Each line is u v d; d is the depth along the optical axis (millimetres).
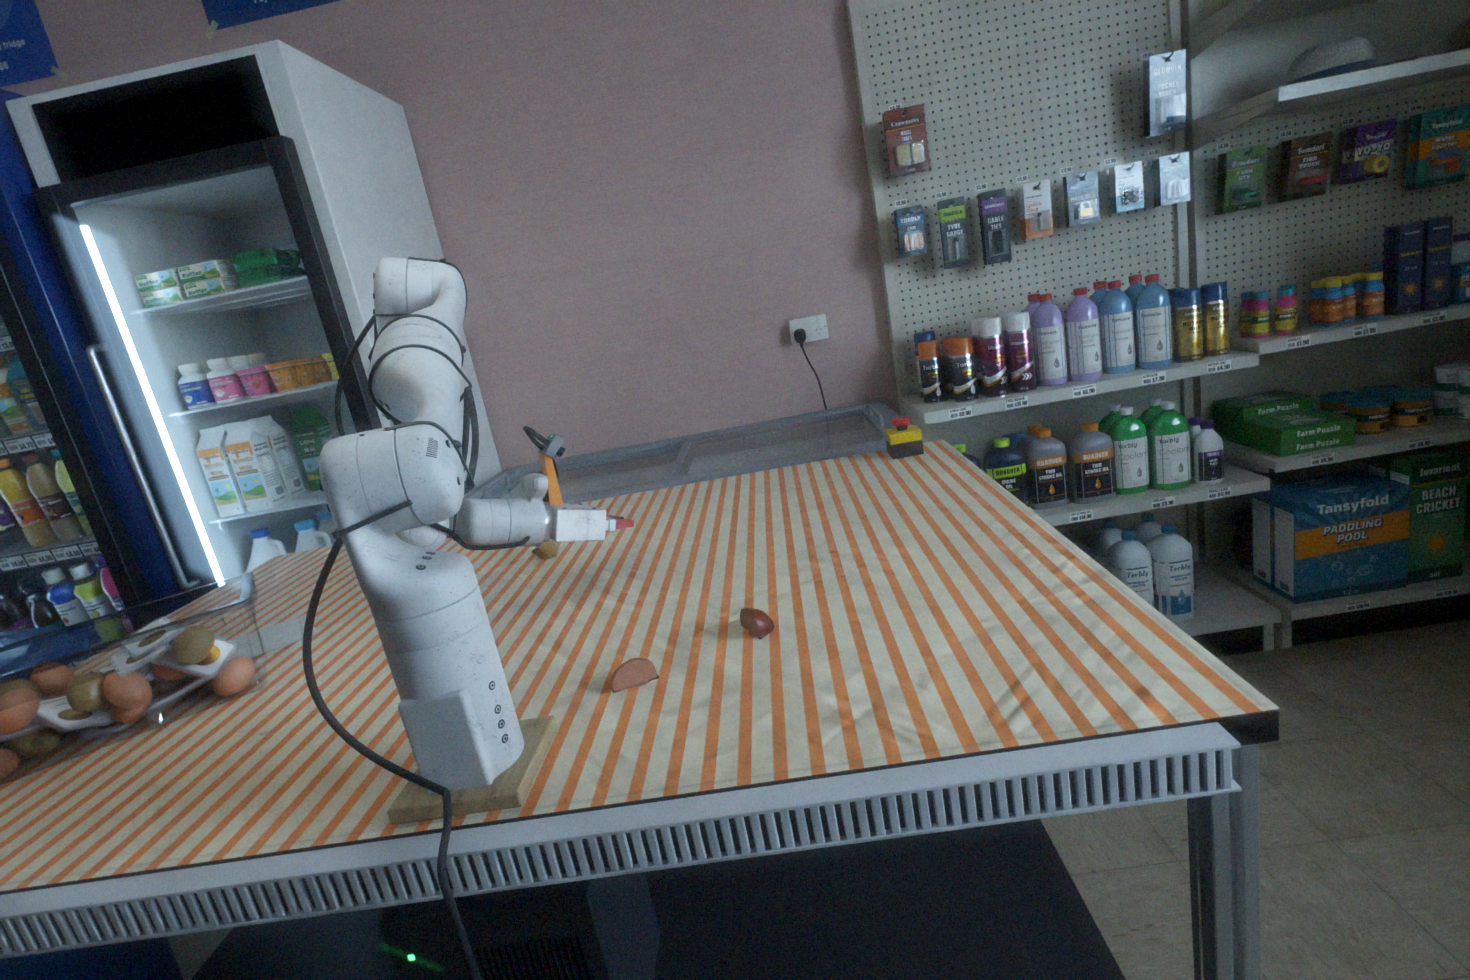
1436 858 1390
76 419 1738
